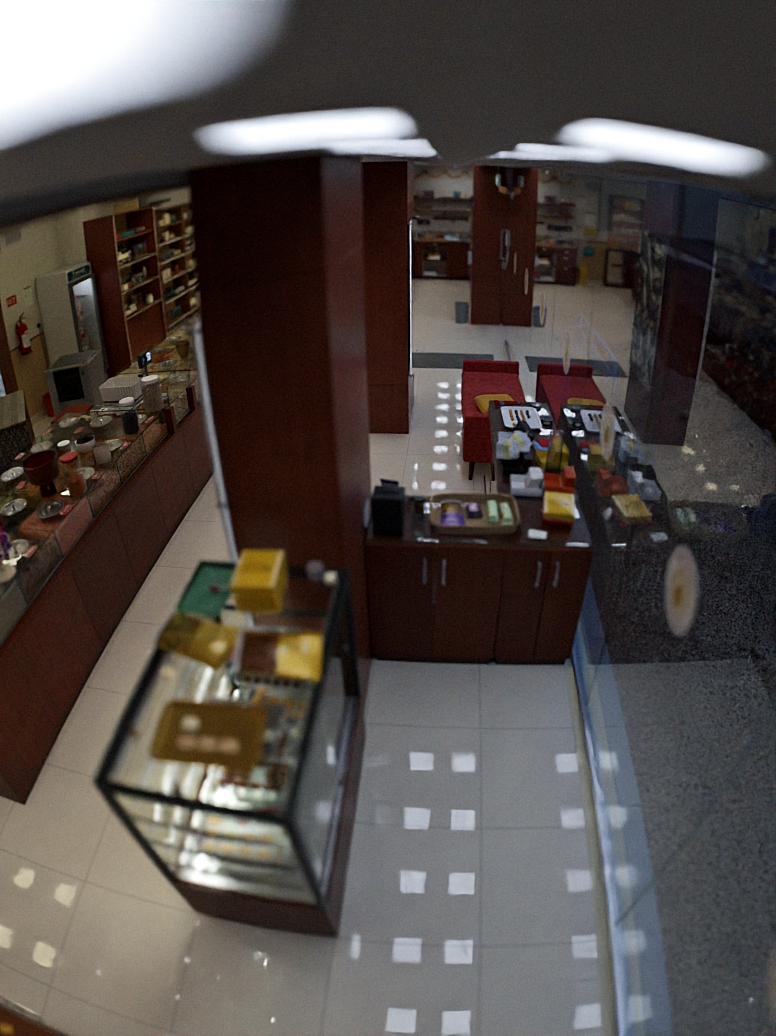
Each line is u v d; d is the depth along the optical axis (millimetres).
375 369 5598
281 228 1746
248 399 2073
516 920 2072
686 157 680
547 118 475
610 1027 1584
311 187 1672
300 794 1474
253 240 1769
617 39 155
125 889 2074
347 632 2433
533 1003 1728
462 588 3071
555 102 354
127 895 2050
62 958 1692
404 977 1855
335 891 1939
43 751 2608
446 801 2618
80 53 117
